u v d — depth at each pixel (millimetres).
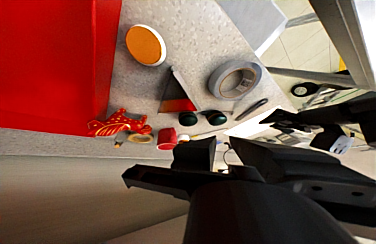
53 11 120
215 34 161
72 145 317
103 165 346
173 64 192
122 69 188
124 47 160
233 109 339
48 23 128
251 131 520
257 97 303
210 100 288
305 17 552
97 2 92
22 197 222
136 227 273
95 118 219
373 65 233
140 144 451
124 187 328
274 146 59
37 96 208
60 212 232
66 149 301
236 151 104
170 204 357
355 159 1525
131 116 303
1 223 191
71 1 116
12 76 172
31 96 206
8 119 217
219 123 291
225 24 152
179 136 444
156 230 248
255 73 191
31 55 152
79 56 160
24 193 228
